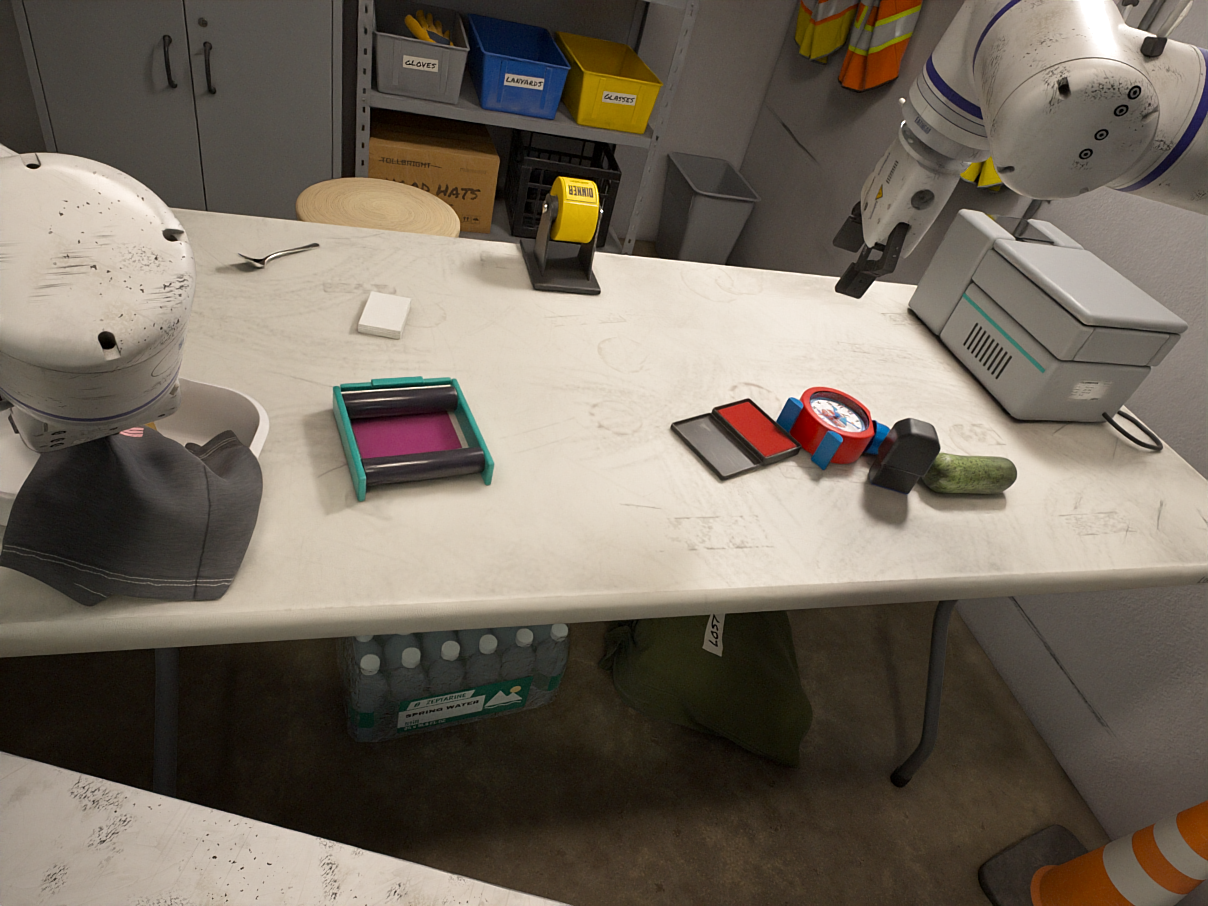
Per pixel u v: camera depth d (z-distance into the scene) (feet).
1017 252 4.078
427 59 7.057
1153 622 4.920
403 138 7.904
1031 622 5.789
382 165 7.789
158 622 2.137
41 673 4.360
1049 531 3.430
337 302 3.467
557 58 7.767
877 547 3.075
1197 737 4.660
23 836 1.587
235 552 2.244
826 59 8.234
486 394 3.222
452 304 3.676
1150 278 4.961
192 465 2.187
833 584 2.863
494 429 3.067
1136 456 4.130
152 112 6.828
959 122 2.182
